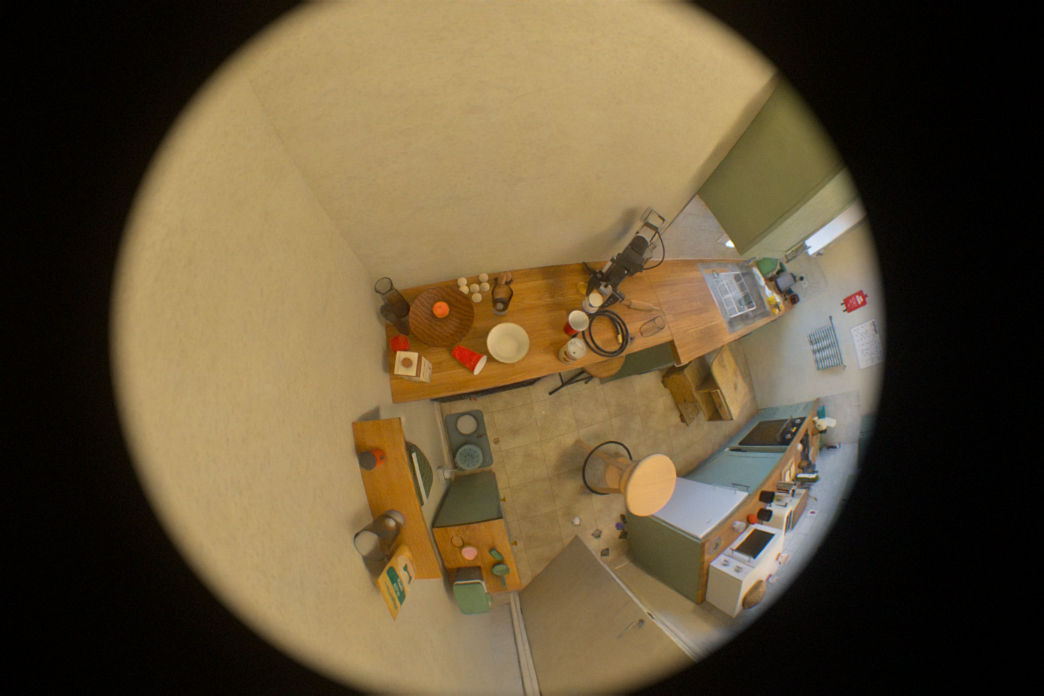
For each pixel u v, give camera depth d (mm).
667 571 785
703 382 1441
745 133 290
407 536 398
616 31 154
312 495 261
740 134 307
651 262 1090
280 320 302
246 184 188
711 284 1101
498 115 357
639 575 946
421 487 662
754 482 773
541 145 447
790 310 1251
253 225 224
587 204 675
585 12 128
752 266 1250
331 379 445
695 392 1433
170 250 82
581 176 556
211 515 76
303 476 261
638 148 449
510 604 999
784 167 226
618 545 1301
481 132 394
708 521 732
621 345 905
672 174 533
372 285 808
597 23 146
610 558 1256
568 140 436
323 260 467
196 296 128
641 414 1701
